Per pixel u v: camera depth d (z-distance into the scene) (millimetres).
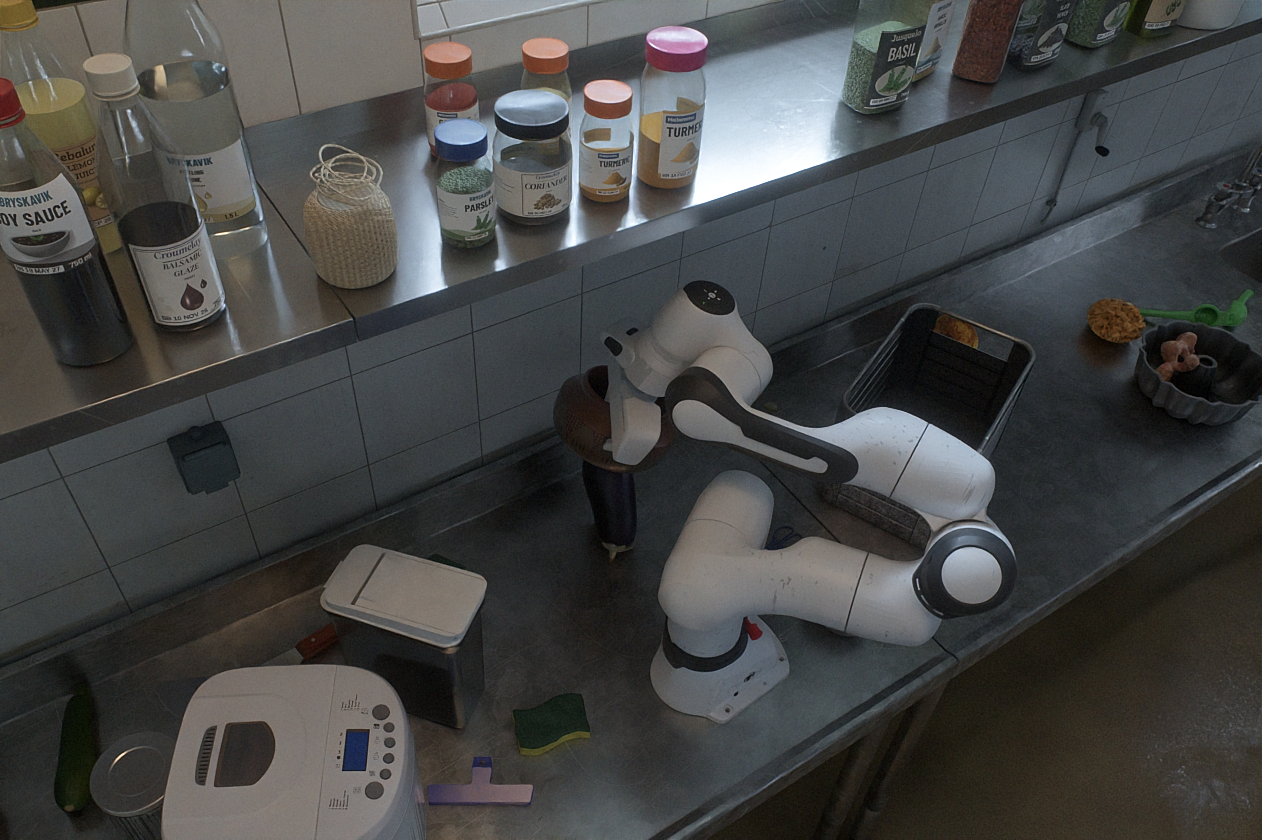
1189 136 2598
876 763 2519
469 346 1635
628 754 1545
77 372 956
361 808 1168
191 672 1602
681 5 1450
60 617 1512
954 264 2336
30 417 912
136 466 1420
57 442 932
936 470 1278
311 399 1520
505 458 1824
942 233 2223
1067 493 1974
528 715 1553
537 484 1898
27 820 1426
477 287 1100
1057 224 2495
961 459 1284
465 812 1469
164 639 1604
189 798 1151
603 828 1463
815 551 1340
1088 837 2415
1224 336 2206
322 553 1685
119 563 1512
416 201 1185
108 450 1378
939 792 2475
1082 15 1556
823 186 1887
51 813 1435
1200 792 2511
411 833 1267
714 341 1369
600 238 1157
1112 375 2229
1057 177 2351
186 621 1606
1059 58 1548
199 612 1610
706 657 1510
